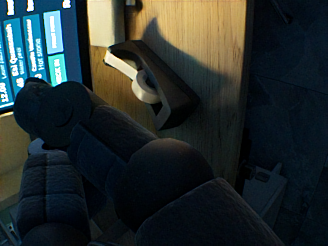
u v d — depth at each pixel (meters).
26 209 0.059
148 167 0.055
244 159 0.527
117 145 0.060
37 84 0.077
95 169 0.060
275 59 1.049
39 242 0.051
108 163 0.059
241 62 0.366
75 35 0.436
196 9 0.380
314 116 1.017
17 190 0.702
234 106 0.398
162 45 0.446
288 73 1.033
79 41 0.444
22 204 0.060
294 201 1.207
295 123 1.086
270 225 1.131
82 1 0.417
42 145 0.097
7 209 2.685
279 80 1.071
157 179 0.053
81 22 0.432
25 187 0.066
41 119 0.069
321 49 0.905
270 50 1.050
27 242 0.052
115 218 0.789
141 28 0.461
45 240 0.052
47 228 0.055
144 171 0.055
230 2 0.342
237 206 0.051
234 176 0.466
